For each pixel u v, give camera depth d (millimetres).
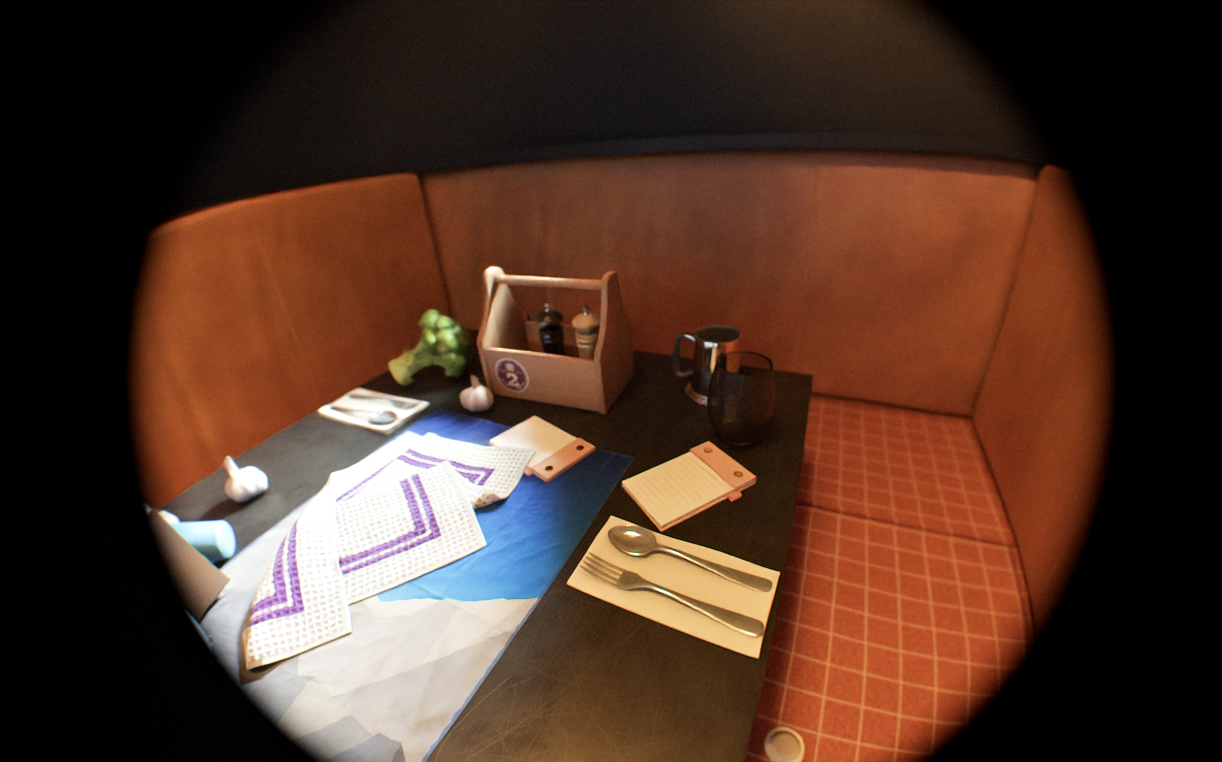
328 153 1832
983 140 814
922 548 793
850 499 928
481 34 1300
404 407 805
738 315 1286
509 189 1415
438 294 1704
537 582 459
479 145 1502
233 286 1026
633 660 378
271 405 1173
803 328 1223
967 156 877
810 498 941
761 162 1075
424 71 1446
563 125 1345
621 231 1316
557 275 1490
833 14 923
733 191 1134
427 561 485
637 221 1280
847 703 561
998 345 981
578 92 1275
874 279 1083
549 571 471
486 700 348
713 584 441
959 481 943
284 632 388
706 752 304
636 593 438
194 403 971
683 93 1160
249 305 1071
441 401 826
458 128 1503
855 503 916
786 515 523
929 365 1120
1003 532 792
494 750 311
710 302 1303
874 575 755
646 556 478
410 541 512
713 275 1260
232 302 1029
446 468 620
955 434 1099
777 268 1176
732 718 326
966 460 1001
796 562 798
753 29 1013
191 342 946
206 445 1013
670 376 863
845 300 1139
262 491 589
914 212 974
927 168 922
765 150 1064
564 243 1418
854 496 935
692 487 566
